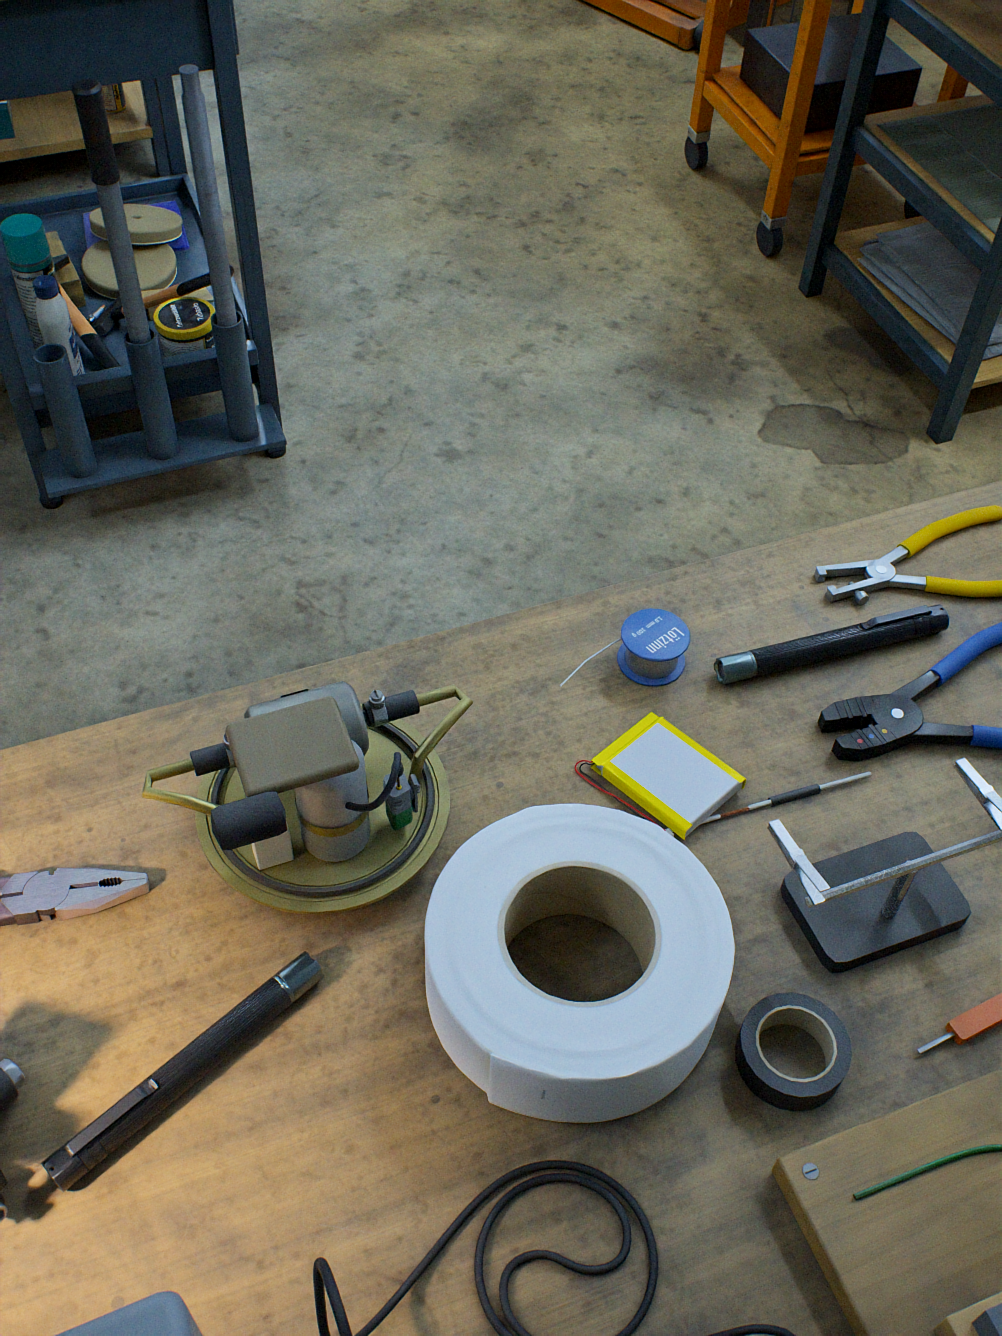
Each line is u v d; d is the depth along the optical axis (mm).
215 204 1851
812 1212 626
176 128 2492
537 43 3322
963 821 791
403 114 3080
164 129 2486
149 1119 655
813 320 2615
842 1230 621
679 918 684
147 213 2433
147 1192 641
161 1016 698
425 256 2717
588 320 2594
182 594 2105
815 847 776
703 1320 611
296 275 2663
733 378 2492
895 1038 702
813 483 2312
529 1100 652
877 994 718
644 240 2777
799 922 741
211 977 713
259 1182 645
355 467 2306
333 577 2138
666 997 656
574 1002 652
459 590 2127
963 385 2291
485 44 3310
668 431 2390
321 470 2298
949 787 806
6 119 2704
